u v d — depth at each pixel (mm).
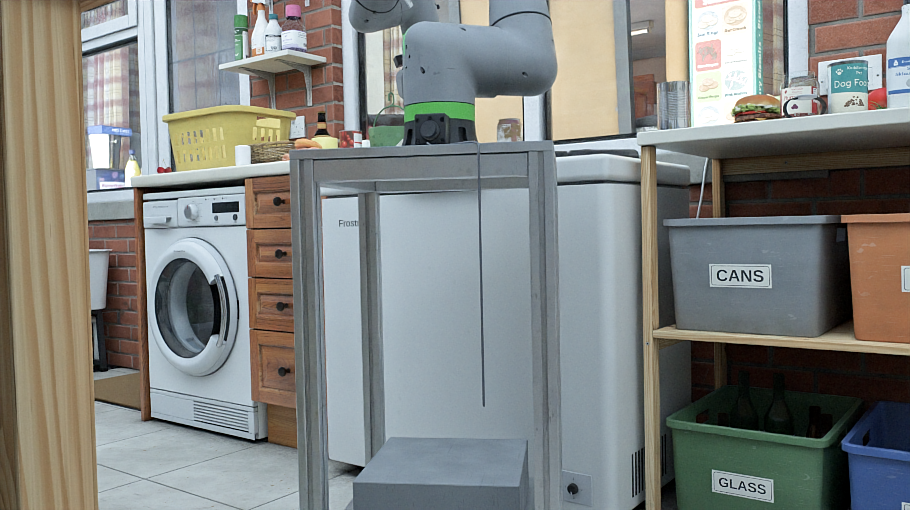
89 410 454
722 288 1682
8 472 430
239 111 2656
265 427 2562
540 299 1230
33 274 429
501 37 1451
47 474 435
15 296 421
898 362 1921
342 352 2165
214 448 2497
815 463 1581
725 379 2163
